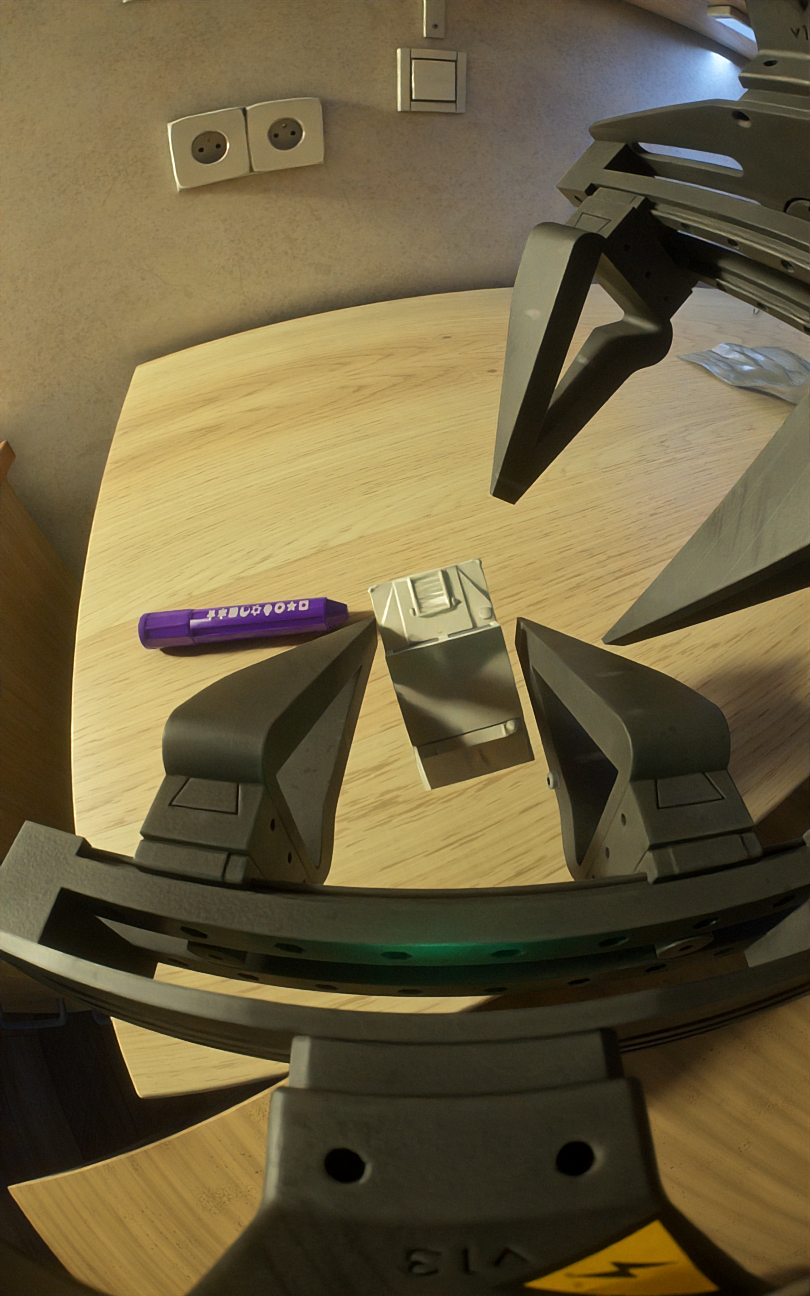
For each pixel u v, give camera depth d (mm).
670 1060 166
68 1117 319
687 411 361
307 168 386
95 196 289
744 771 168
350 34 274
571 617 217
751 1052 161
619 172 95
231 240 410
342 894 58
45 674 413
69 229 297
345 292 524
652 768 71
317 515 259
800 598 229
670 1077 159
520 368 116
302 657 102
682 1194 105
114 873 51
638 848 65
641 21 327
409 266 534
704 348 477
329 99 330
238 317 482
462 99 376
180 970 112
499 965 66
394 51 307
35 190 242
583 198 109
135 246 356
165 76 229
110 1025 495
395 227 486
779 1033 166
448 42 315
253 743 67
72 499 516
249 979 64
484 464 294
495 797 163
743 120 58
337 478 282
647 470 298
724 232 77
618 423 337
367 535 249
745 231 74
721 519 76
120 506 266
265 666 94
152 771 159
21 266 290
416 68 327
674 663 202
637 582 233
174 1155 105
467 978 64
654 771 71
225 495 271
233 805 64
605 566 239
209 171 330
